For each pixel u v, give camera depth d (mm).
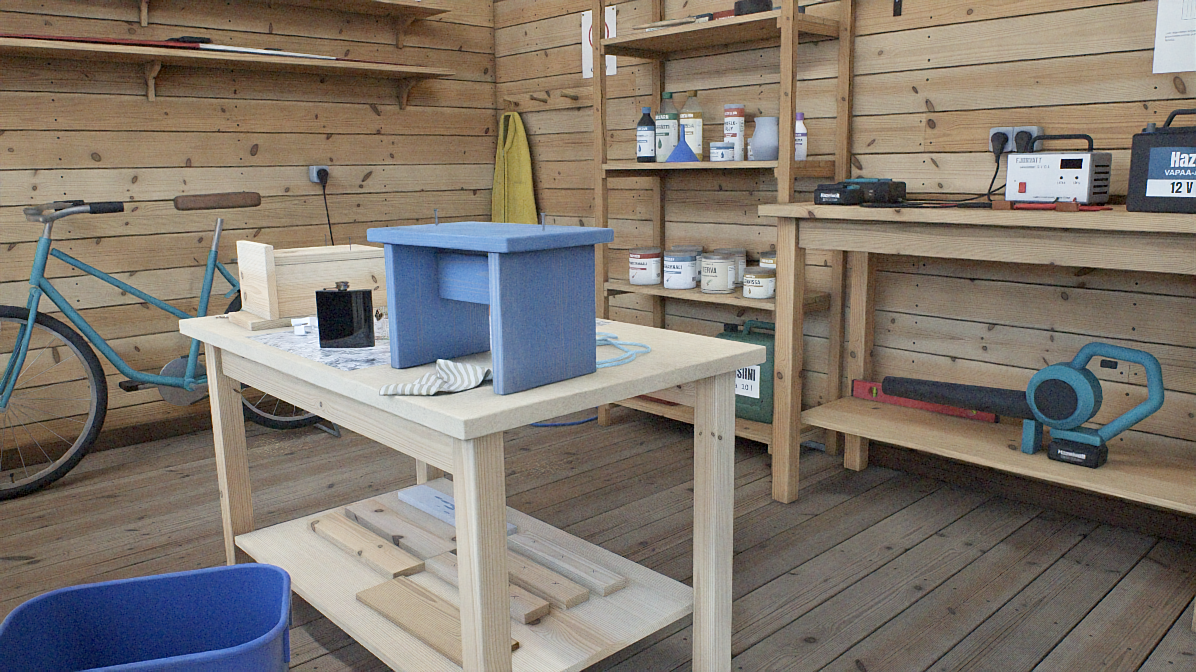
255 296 1705
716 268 2845
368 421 1335
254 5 3231
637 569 1671
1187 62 2054
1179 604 1892
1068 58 2247
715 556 1484
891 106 2624
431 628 1439
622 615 1498
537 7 3733
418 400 1133
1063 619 1841
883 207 2141
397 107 3688
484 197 4051
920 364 2672
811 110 2827
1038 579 2022
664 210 3353
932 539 2252
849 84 2690
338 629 1847
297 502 2566
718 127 3113
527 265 1153
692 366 1323
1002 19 2353
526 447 3052
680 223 3308
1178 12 2053
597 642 1413
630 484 2682
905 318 2688
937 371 2634
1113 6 2153
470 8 3869
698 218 3240
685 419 2975
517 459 2927
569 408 1161
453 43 3833
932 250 2099
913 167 2600
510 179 3896
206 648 1291
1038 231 1913
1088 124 2234
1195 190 1755
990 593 1961
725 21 2624
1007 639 1768
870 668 1676
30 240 2838
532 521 1906
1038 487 2445
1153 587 1971
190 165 3152
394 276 1285
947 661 1694
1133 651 1713
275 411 3478
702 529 1495
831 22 2654
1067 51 2246
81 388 2998
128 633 1255
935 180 2556
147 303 3112
